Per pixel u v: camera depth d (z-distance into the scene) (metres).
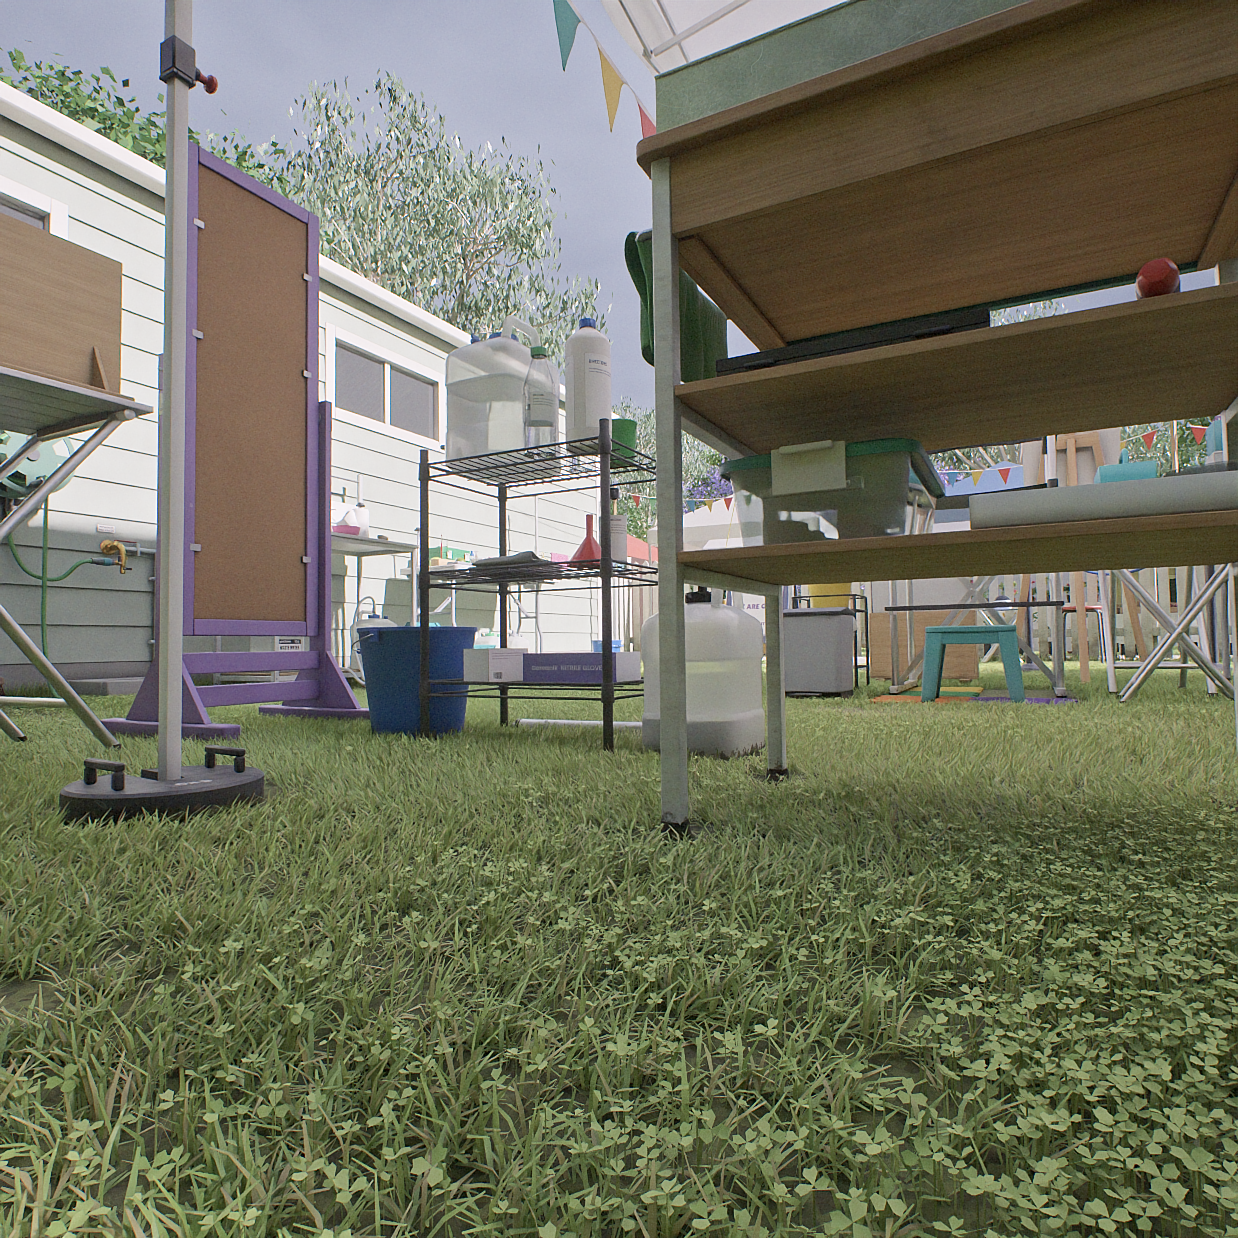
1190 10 0.612
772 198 0.769
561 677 1.568
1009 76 0.672
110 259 1.565
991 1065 0.320
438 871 0.667
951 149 0.692
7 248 1.406
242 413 1.953
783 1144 0.316
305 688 2.086
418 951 0.483
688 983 0.436
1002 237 0.854
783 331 1.103
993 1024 0.366
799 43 0.763
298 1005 0.385
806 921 0.561
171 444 1.020
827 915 0.550
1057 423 0.932
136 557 3.657
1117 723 1.685
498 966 0.478
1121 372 0.756
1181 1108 0.303
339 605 4.720
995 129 0.675
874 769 1.133
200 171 1.874
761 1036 0.390
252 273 1.992
